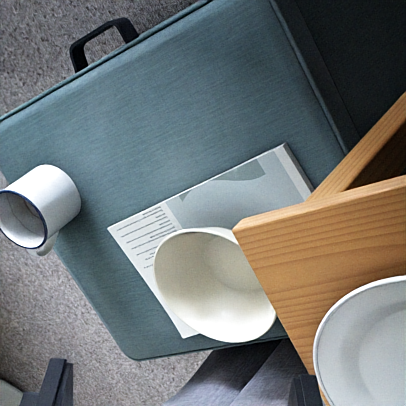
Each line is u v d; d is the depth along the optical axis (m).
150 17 1.280
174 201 0.961
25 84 1.510
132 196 0.999
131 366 1.908
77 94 0.951
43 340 2.033
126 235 1.042
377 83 0.893
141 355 1.215
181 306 0.989
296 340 0.678
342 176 0.679
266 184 0.876
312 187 0.856
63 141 1.006
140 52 0.870
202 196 0.934
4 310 2.038
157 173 0.955
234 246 0.941
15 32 1.443
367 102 0.874
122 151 0.962
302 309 0.652
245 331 0.960
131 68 0.887
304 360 0.688
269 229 0.617
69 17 1.361
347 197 0.567
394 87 0.918
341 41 0.850
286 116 0.823
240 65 0.811
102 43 1.360
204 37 0.815
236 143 0.871
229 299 0.988
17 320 2.037
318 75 0.804
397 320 0.599
